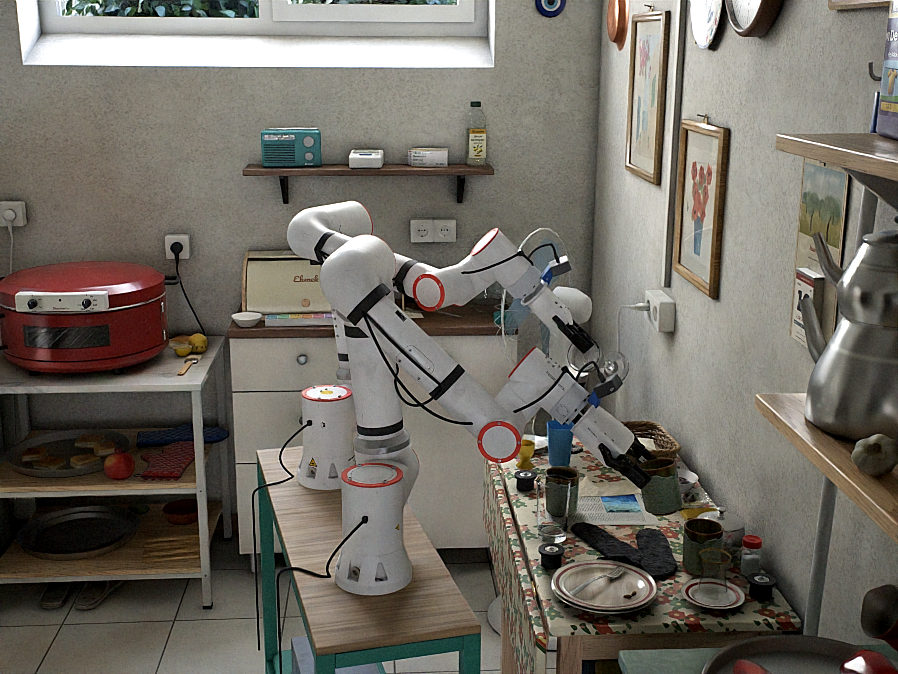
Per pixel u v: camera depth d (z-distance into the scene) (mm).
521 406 2080
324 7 3761
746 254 2222
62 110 3579
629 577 2048
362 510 2046
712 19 2396
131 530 3682
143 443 3626
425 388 2004
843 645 1550
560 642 1951
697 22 2497
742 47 2235
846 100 1746
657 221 2922
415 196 3722
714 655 1518
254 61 3611
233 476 3938
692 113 2590
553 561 2106
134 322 3302
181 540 3582
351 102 3629
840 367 1306
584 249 3805
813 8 1875
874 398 1272
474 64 3642
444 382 1978
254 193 3685
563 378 2068
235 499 3961
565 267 2337
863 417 1279
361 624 1967
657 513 2037
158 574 3425
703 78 2501
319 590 2088
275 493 2536
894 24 1285
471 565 3754
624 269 3319
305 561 2205
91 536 3628
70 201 3654
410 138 3671
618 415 3428
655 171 2879
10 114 3572
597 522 2318
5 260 3691
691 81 2596
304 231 2469
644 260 3069
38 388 3227
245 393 3467
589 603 1943
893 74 1284
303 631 3332
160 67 3564
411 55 3687
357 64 3616
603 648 1969
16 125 3582
